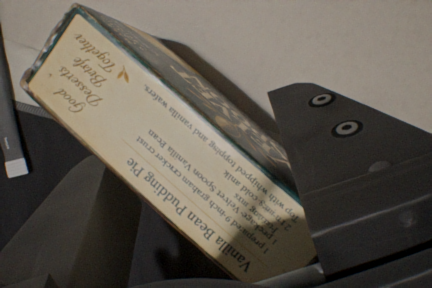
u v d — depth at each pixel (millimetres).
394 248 85
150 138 149
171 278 247
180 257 245
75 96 153
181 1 233
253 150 151
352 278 79
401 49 218
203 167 147
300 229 143
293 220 143
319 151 118
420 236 84
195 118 146
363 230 83
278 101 151
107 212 146
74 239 125
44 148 251
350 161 110
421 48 217
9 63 250
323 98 141
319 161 114
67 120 154
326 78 226
